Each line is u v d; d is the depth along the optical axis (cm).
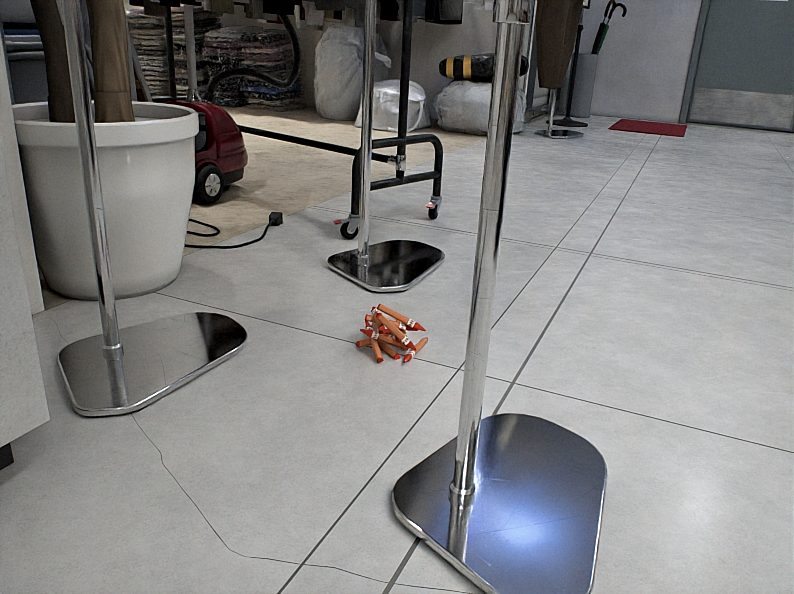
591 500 79.4
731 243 196.3
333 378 107.6
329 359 113.7
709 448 93.8
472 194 239.7
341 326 126.7
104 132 115.1
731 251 188.3
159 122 121.2
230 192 224.1
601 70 527.2
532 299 145.0
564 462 86.4
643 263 173.4
